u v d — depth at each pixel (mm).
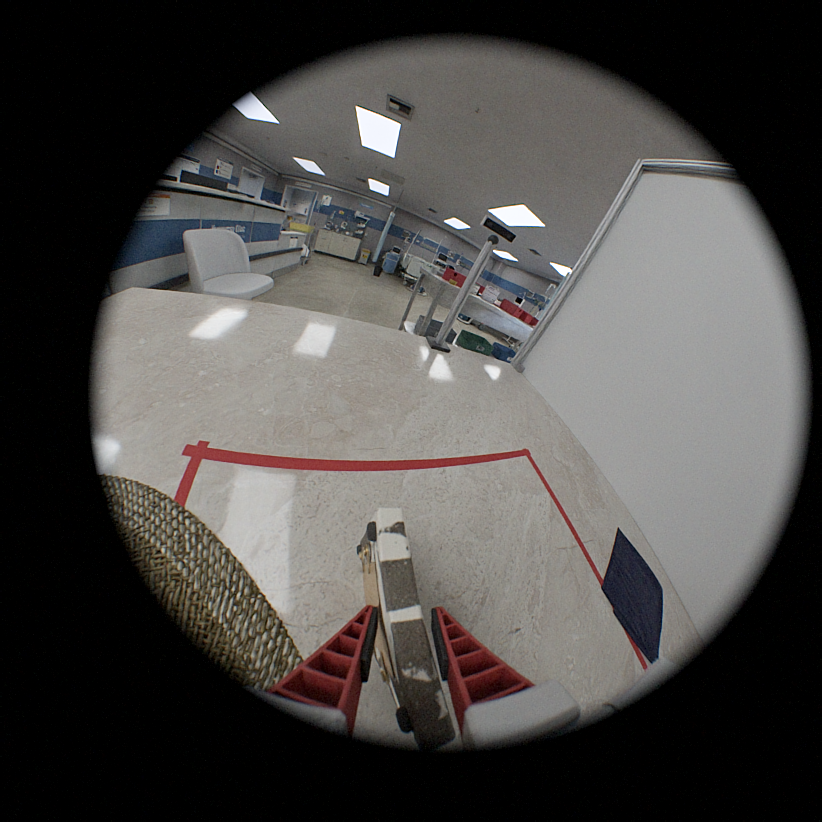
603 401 461
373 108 751
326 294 2346
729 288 155
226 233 625
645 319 359
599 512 293
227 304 241
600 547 221
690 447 245
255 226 1074
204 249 511
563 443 448
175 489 60
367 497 166
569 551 200
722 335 188
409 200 4115
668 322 305
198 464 86
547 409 574
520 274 6519
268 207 1099
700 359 239
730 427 170
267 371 205
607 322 458
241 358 191
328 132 1148
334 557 110
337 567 104
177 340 129
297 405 199
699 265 207
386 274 5810
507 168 1399
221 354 172
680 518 223
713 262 174
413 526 164
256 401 168
